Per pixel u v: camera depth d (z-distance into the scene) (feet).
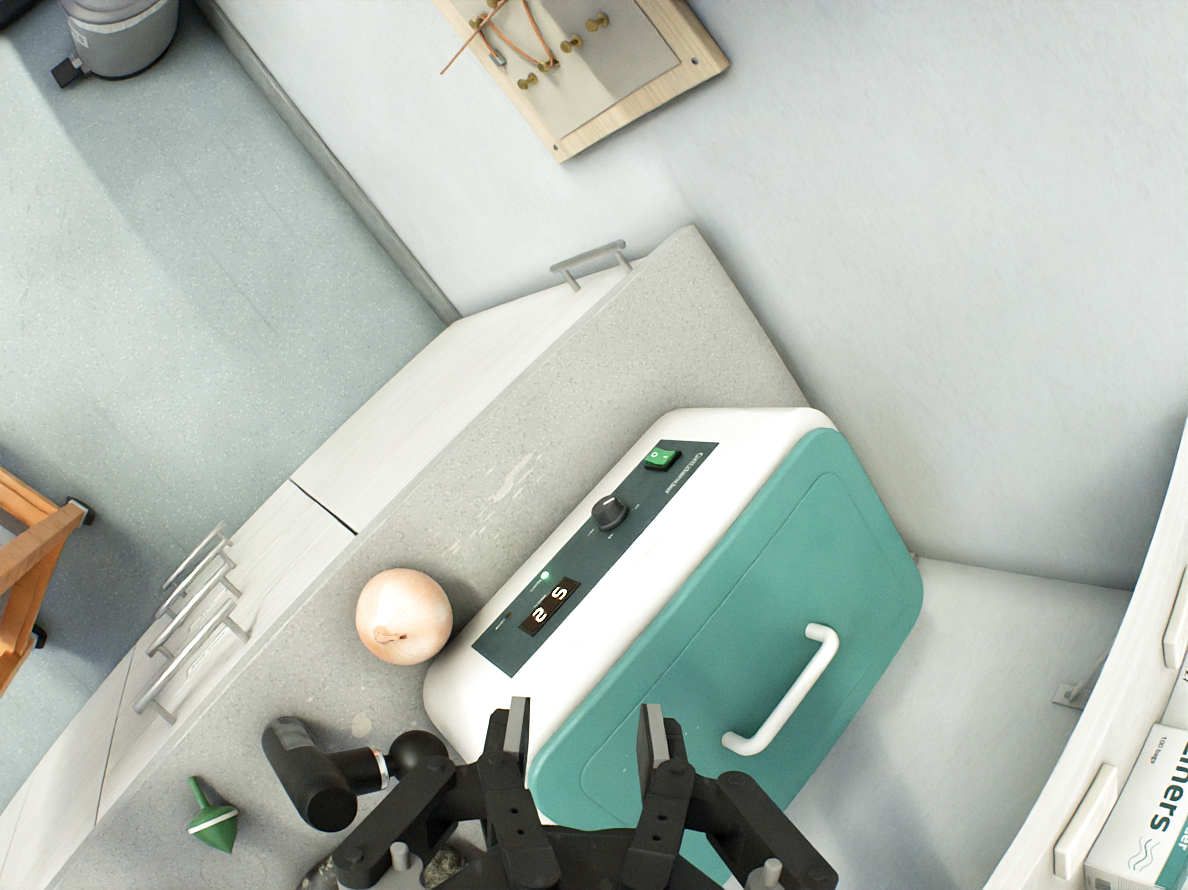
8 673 2.702
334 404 4.601
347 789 1.478
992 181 1.571
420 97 3.065
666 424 2.283
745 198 2.261
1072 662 2.134
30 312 3.466
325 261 4.510
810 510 1.832
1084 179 1.363
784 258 2.348
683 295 2.441
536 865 0.523
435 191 3.674
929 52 1.424
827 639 1.768
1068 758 1.089
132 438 3.903
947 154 1.613
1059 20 1.119
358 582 1.931
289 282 4.395
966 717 2.282
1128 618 1.211
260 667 1.787
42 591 3.071
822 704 1.906
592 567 1.879
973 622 2.588
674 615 1.634
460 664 1.896
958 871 1.830
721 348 2.531
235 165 4.128
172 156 3.890
